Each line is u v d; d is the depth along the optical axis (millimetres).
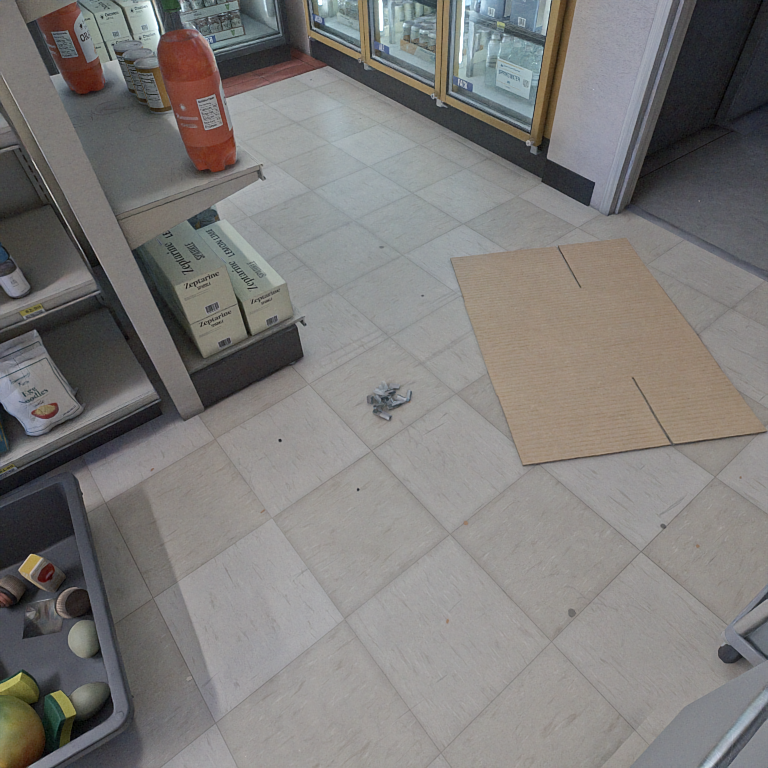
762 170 2302
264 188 2358
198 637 1154
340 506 1343
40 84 892
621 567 1218
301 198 2293
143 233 1158
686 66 2186
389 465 1416
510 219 2133
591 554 1240
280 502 1357
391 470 1405
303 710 1058
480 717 1040
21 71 868
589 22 1825
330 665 1109
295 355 1644
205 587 1224
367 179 2376
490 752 1003
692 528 1272
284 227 2155
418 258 1991
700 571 1206
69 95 1519
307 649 1130
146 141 1314
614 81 1849
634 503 1319
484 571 1224
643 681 1069
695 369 1583
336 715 1051
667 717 1028
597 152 2030
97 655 1129
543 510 1316
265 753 1015
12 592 1175
